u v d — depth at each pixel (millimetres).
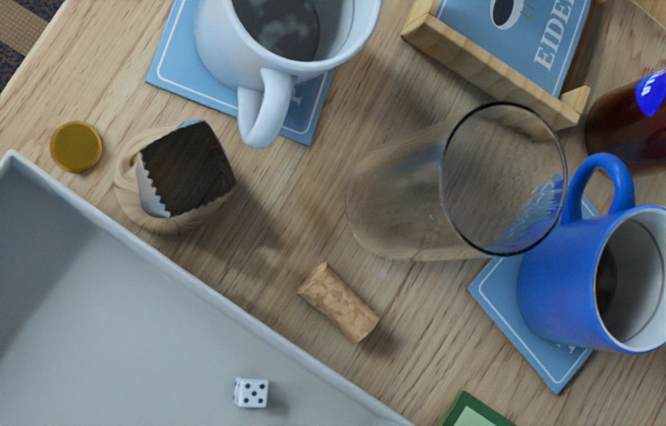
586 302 453
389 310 542
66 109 560
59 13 572
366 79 571
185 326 533
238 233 549
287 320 539
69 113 559
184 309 535
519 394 532
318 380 529
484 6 569
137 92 563
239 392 511
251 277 543
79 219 544
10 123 557
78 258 539
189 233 548
